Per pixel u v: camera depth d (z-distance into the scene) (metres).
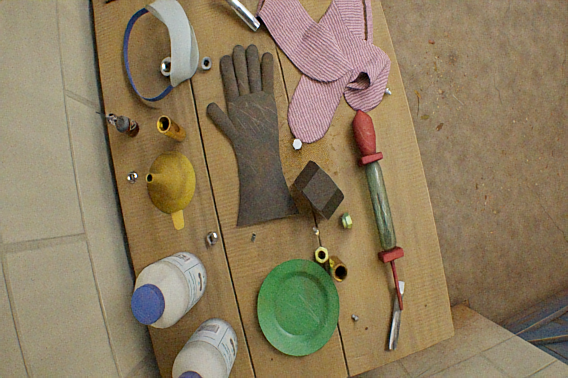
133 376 0.671
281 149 0.751
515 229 1.543
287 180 0.750
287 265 0.728
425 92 1.561
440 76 1.562
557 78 1.564
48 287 0.483
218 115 0.740
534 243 1.541
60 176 0.579
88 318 0.571
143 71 0.756
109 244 0.711
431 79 1.562
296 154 0.751
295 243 0.746
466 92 1.561
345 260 0.745
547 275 1.537
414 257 0.745
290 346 0.725
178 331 0.740
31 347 0.412
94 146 0.729
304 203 0.748
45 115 0.560
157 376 0.776
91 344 0.559
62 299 0.511
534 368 0.866
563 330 1.164
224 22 0.759
